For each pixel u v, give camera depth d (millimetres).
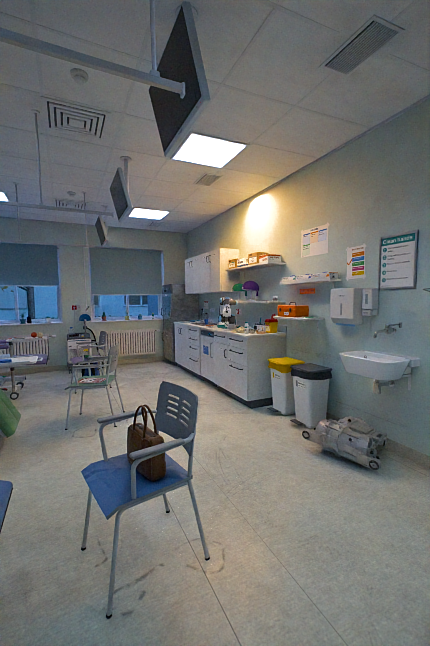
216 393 4583
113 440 3099
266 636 1313
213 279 5189
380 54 2028
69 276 6232
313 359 3664
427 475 2456
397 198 2689
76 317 6329
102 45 1925
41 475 2511
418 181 2533
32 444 3052
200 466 2595
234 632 1328
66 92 2344
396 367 2458
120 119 2677
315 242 3557
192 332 5476
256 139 3023
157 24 1784
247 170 3741
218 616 1392
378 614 1402
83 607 1445
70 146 3141
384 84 2305
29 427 3461
